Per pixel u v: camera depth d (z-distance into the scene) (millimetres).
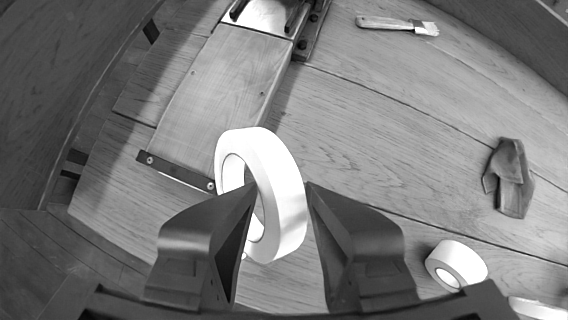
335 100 336
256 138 135
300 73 345
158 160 237
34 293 846
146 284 57
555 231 305
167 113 265
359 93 343
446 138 336
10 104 158
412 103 347
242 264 267
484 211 307
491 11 366
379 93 351
